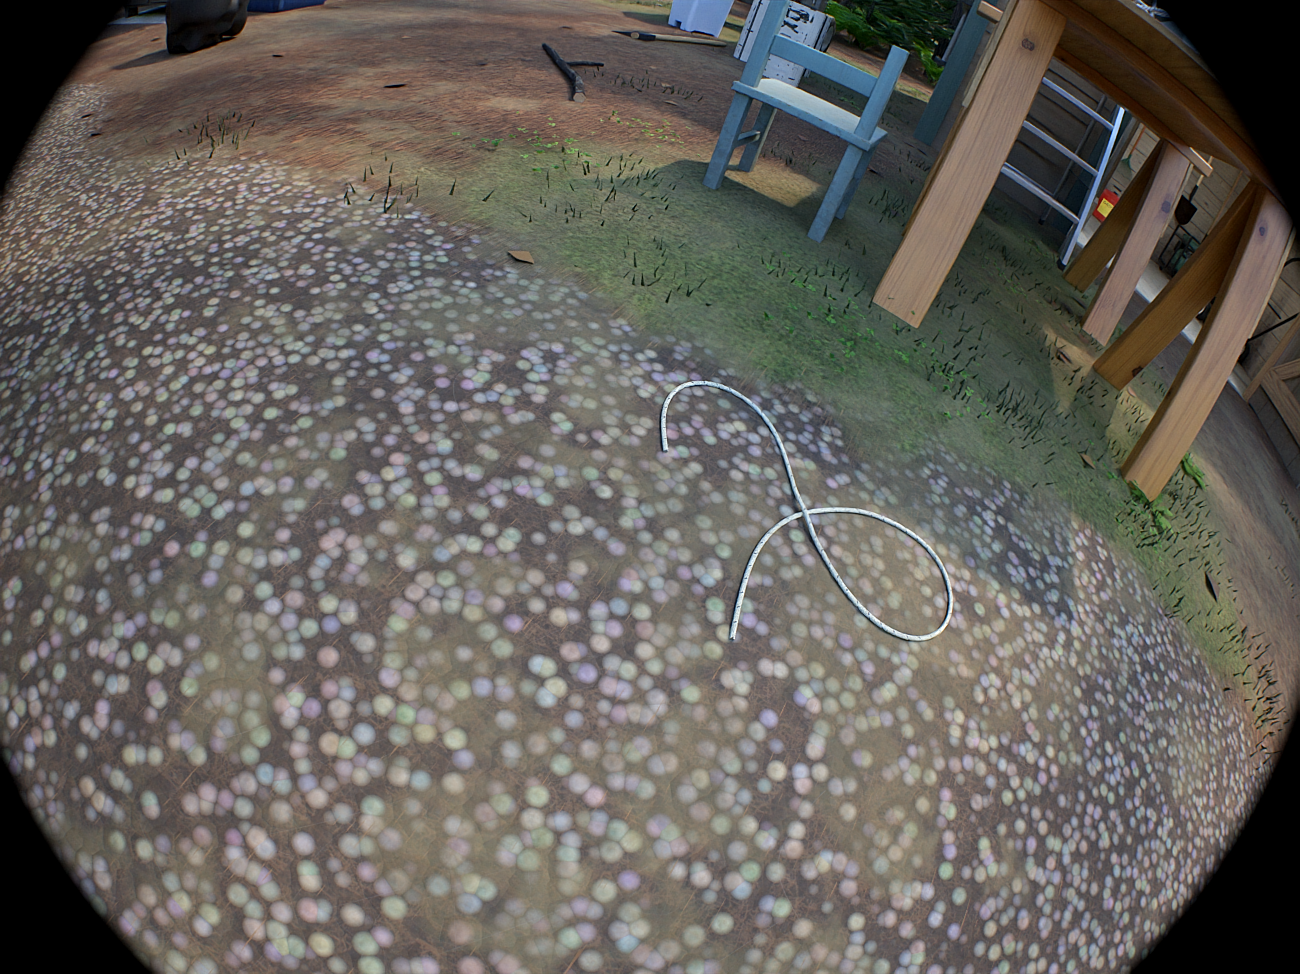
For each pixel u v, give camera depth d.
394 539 0.445
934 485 0.665
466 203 0.806
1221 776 0.473
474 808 0.336
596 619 0.450
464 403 0.555
